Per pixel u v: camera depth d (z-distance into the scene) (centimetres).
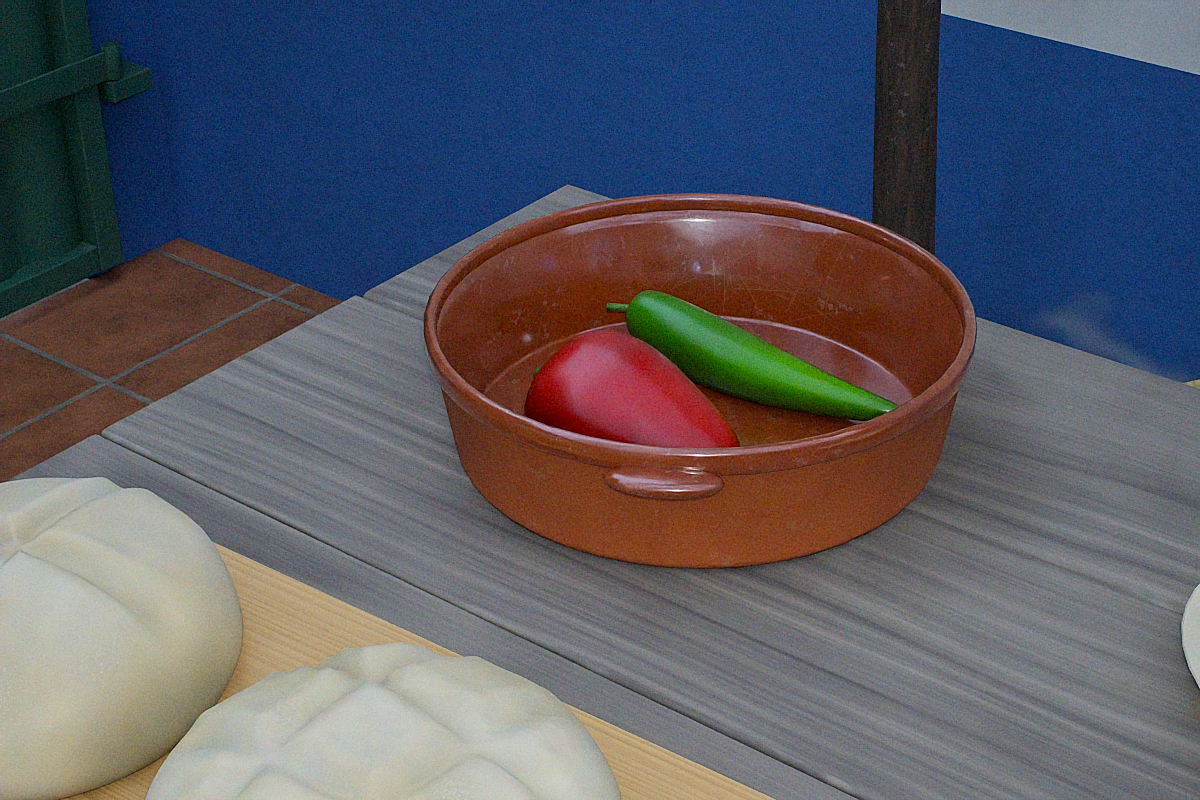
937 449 114.3
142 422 123.6
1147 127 208.8
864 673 102.4
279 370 128.5
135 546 97.1
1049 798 94.6
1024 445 119.9
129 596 95.0
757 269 130.0
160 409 124.8
